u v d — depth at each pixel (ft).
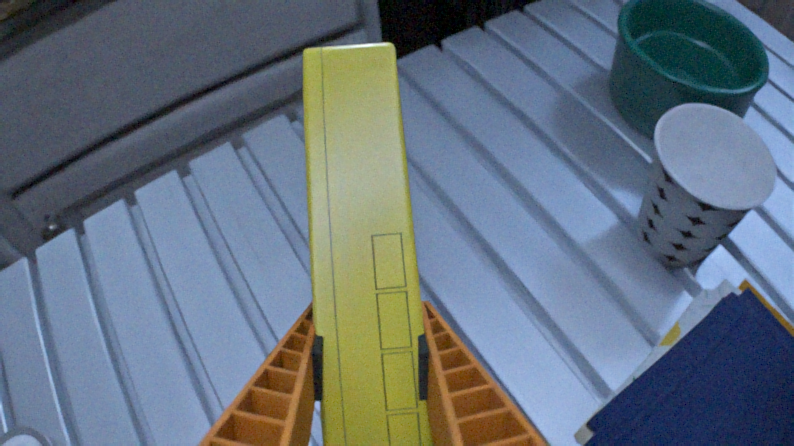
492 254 1.078
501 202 1.131
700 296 0.959
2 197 1.721
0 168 1.579
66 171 1.769
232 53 1.800
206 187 1.214
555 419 0.877
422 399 0.441
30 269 1.142
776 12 3.802
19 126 1.524
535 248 1.065
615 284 1.007
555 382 0.914
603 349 0.938
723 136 0.938
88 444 0.894
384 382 0.450
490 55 1.391
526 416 0.888
